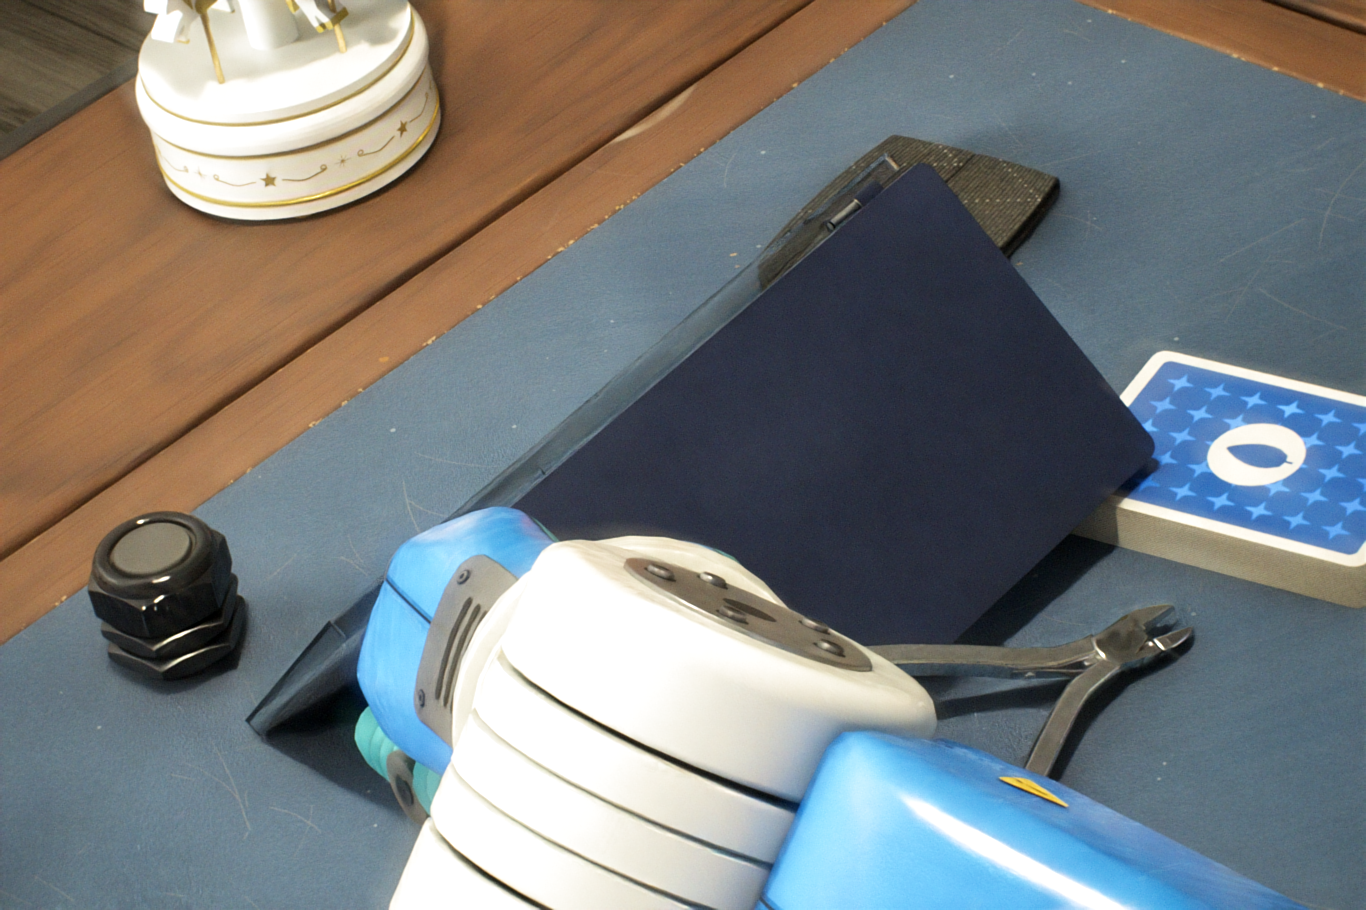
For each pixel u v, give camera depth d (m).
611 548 0.646
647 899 0.604
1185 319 1.100
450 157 1.223
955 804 0.587
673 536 0.966
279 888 0.977
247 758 1.017
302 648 1.049
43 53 2.824
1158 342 1.094
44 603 1.081
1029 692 0.990
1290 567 0.999
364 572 1.070
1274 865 0.929
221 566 1.037
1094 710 0.981
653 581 0.622
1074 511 1.011
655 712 0.602
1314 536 0.998
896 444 0.996
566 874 0.606
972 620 0.992
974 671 0.976
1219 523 1.008
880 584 0.984
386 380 1.137
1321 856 0.929
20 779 1.025
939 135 1.190
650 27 1.264
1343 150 1.151
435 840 0.627
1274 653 0.987
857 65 1.228
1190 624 1.000
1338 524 1.000
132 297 1.191
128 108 1.276
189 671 1.039
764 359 0.987
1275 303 1.099
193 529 1.037
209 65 1.210
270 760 1.015
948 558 0.993
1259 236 1.125
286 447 1.120
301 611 1.061
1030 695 0.989
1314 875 0.925
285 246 1.199
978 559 0.997
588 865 0.605
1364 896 0.917
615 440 0.966
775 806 0.606
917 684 0.638
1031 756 0.958
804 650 0.616
